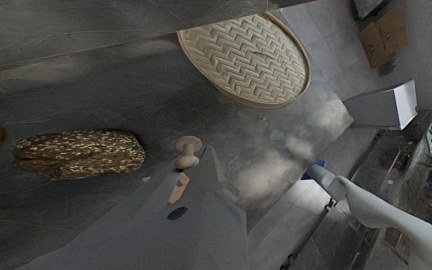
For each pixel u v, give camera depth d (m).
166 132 0.290
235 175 0.382
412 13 1.576
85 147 0.214
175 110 0.295
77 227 0.234
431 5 1.438
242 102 0.348
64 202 0.224
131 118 0.259
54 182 0.217
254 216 0.428
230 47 0.253
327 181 0.589
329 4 1.414
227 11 0.062
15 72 0.192
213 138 0.343
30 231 0.209
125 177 0.261
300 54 0.362
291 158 0.494
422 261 0.180
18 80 0.193
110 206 0.254
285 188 0.490
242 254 0.069
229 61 0.255
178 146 0.136
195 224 0.055
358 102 1.397
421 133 1.752
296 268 1.210
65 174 0.212
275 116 0.440
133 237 0.051
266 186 0.444
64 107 0.217
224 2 0.057
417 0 1.469
